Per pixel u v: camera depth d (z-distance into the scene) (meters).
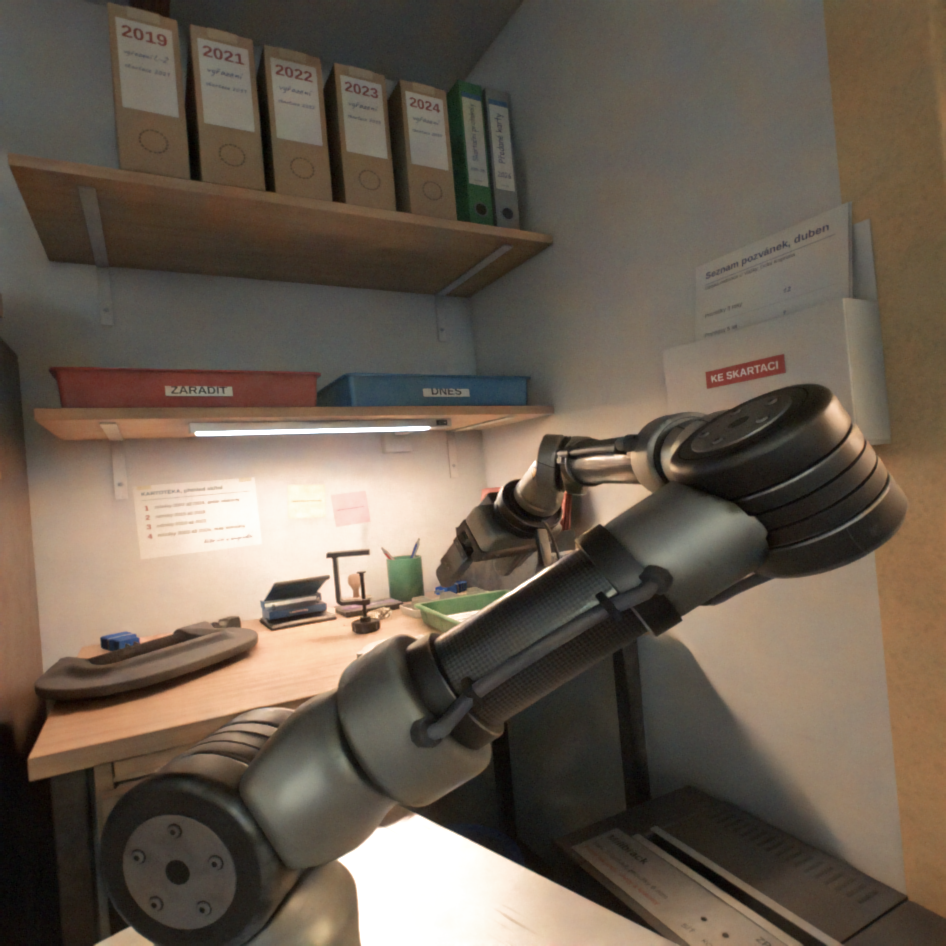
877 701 0.687
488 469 1.434
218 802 0.254
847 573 0.707
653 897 0.666
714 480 0.249
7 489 0.860
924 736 0.647
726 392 0.758
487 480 1.442
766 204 0.763
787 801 0.797
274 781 0.254
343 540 1.281
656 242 0.926
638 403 0.984
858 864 0.720
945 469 0.612
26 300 1.048
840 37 0.671
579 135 1.064
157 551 1.120
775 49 0.737
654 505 0.264
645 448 0.373
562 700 1.234
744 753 0.852
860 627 0.698
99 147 1.110
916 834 0.661
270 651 0.914
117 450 1.095
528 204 1.214
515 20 1.207
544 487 0.568
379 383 1.029
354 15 1.187
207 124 0.871
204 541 1.158
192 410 0.885
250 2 1.138
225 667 0.845
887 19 0.629
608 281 1.026
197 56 0.869
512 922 0.480
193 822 0.254
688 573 0.248
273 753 0.261
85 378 0.833
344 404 1.047
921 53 0.604
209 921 0.253
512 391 1.151
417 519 1.361
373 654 0.274
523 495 0.597
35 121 1.067
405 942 0.467
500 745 1.342
